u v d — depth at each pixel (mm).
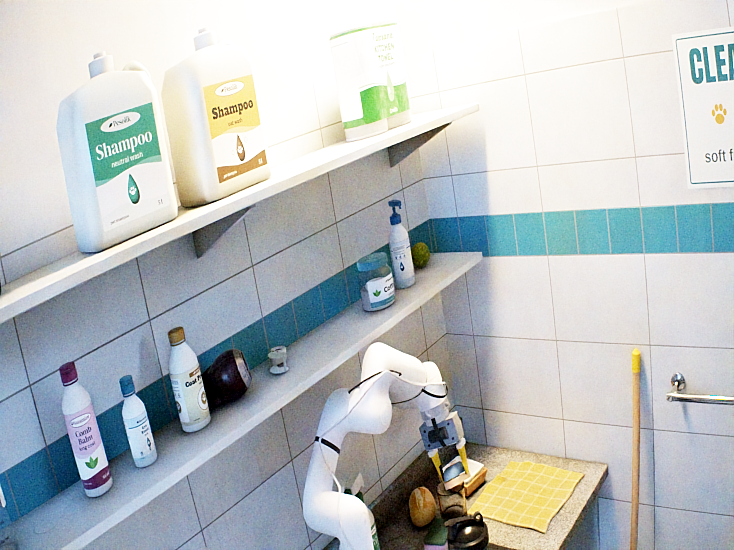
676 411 1631
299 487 1646
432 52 1906
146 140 1116
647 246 1594
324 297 1720
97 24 1236
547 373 1897
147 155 1119
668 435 1661
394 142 1535
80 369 1205
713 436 1565
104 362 1247
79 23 1204
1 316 854
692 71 1403
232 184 1270
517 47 1717
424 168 2031
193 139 1224
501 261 1920
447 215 2014
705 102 1399
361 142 1563
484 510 1790
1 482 1062
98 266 982
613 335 1720
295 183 1304
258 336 1554
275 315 1595
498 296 1956
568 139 1681
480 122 1855
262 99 1564
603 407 1790
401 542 1770
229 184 1263
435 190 2022
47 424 1145
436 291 1756
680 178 1491
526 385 1959
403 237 1777
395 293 1782
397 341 1943
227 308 1486
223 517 1465
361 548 1396
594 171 1651
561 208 1745
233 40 1507
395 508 1898
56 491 1152
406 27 1958
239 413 1323
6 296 935
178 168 1273
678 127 1464
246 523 1515
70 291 1191
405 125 1693
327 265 1729
